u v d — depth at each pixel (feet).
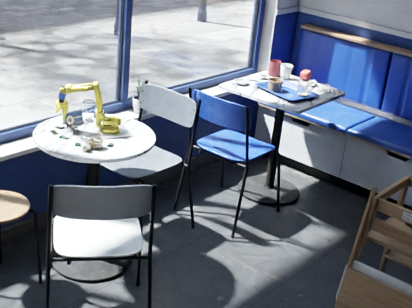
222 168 15.111
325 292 11.965
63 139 10.931
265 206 14.725
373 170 15.089
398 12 15.602
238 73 16.815
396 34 15.724
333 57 16.663
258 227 13.858
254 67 17.259
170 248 12.821
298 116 15.950
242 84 14.314
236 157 13.244
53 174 12.817
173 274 12.044
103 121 11.229
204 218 13.995
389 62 15.794
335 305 10.738
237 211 13.241
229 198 14.914
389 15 15.761
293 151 16.389
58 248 9.710
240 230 13.680
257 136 17.000
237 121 12.753
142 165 12.529
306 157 16.183
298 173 16.447
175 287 11.691
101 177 13.835
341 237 13.795
